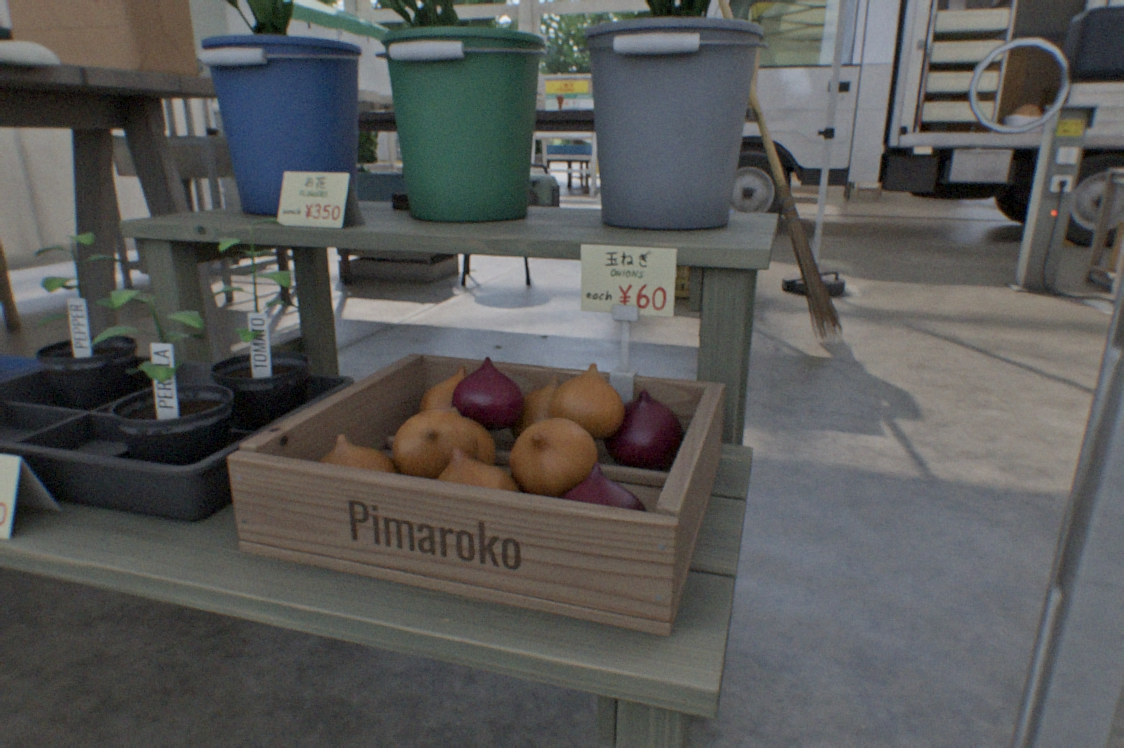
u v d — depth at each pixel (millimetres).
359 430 636
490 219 861
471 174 835
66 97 1090
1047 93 4939
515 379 712
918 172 4650
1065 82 242
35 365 1366
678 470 477
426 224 838
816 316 2274
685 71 726
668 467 647
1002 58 4395
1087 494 273
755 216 941
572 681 423
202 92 1128
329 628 466
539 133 8310
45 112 1061
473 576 471
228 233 825
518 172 867
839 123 4676
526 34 809
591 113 2237
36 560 530
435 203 853
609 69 758
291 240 804
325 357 1186
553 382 661
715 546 539
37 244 2986
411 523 474
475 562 467
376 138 6015
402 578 490
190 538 546
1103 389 268
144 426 562
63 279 712
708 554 528
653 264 644
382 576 495
